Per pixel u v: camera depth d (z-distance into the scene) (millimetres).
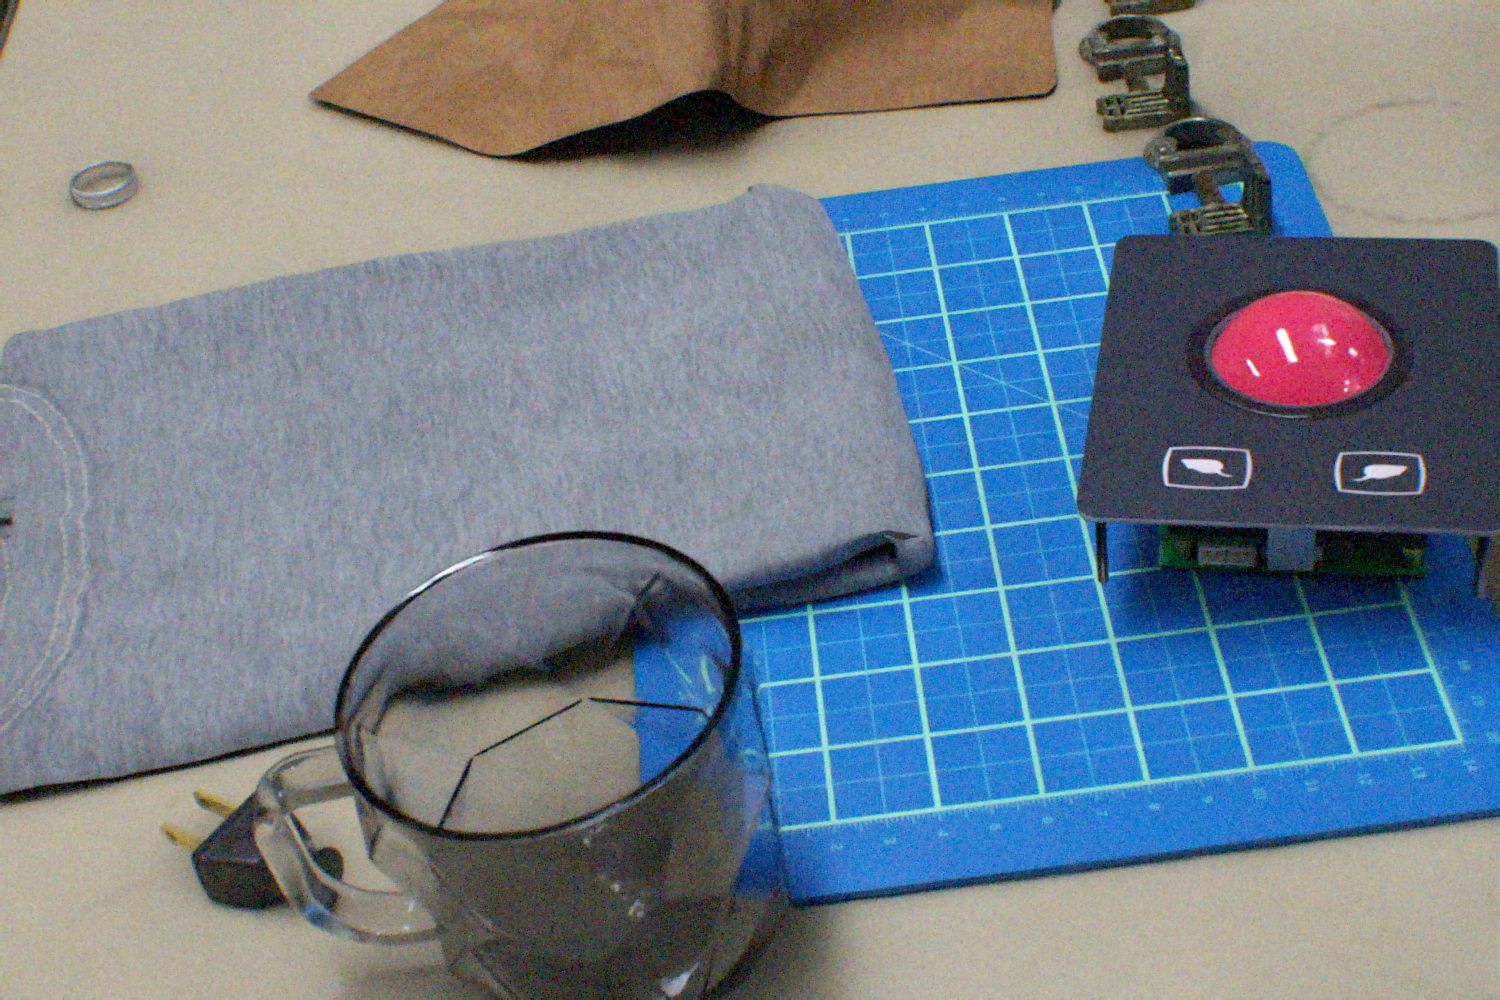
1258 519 595
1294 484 603
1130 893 569
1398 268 667
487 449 710
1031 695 618
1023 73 850
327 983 576
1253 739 597
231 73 928
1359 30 855
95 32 968
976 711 616
